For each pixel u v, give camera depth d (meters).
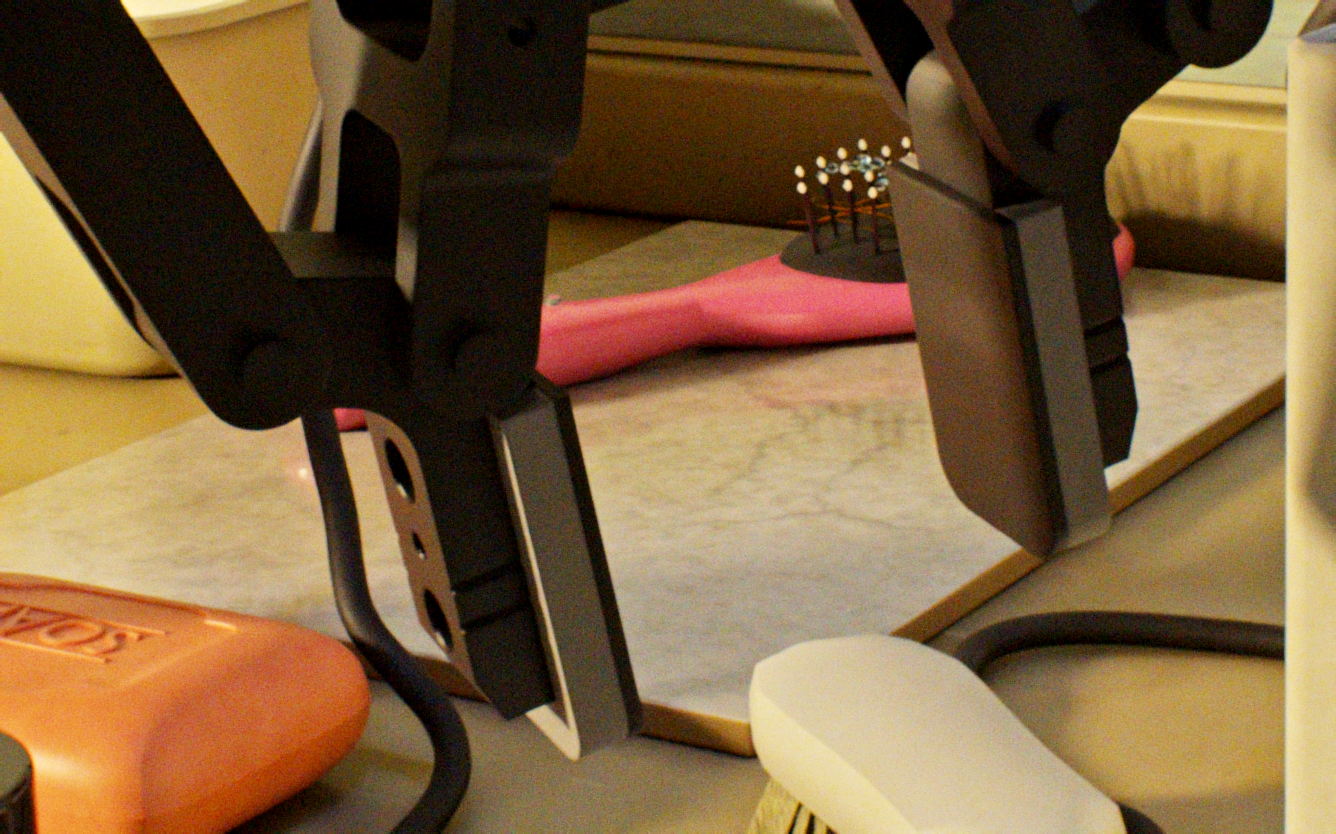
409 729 0.558
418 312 0.279
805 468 0.667
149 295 0.269
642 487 0.660
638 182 0.916
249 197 0.783
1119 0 0.307
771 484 0.658
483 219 0.279
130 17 0.261
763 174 0.892
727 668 0.560
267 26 0.779
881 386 0.722
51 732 0.498
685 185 0.907
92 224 0.265
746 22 0.904
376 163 0.296
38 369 0.793
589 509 0.293
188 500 0.664
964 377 0.322
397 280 0.282
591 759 0.541
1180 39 0.305
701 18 0.912
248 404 0.275
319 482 0.548
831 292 0.752
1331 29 0.338
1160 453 0.667
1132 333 0.756
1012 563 0.613
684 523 0.636
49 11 0.258
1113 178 0.831
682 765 0.537
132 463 0.691
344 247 0.290
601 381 0.736
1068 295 0.309
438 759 0.520
